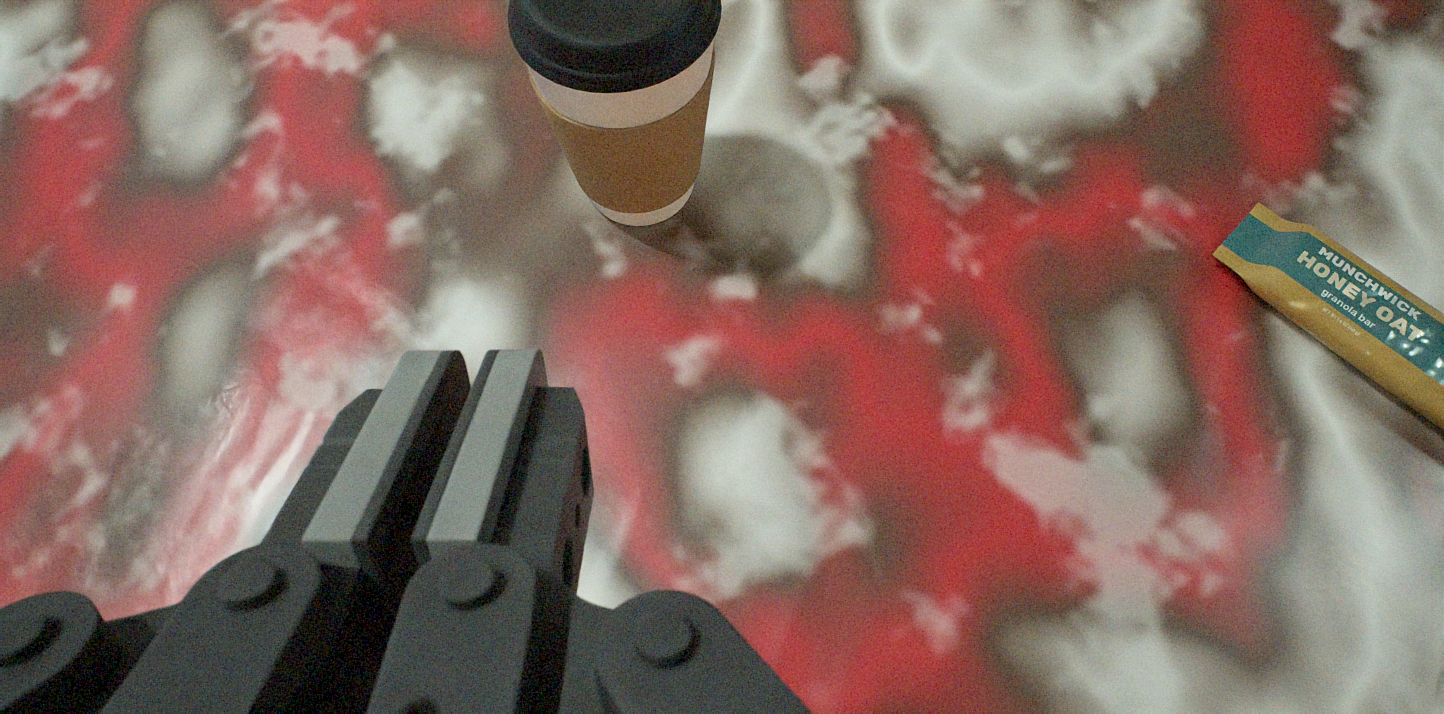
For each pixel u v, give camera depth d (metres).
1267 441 0.304
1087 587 0.284
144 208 0.352
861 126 0.364
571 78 0.252
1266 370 0.315
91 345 0.326
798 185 0.352
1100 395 0.312
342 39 0.388
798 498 0.298
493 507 0.092
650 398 0.314
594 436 0.308
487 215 0.348
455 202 0.350
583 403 0.313
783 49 0.382
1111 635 0.277
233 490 0.301
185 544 0.294
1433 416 0.298
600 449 0.306
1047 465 0.301
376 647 0.091
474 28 0.390
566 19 0.250
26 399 0.317
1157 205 0.346
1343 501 0.295
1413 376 0.298
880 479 0.300
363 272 0.337
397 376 0.109
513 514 0.094
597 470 0.303
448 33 0.389
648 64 0.250
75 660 0.073
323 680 0.081
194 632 0.075
